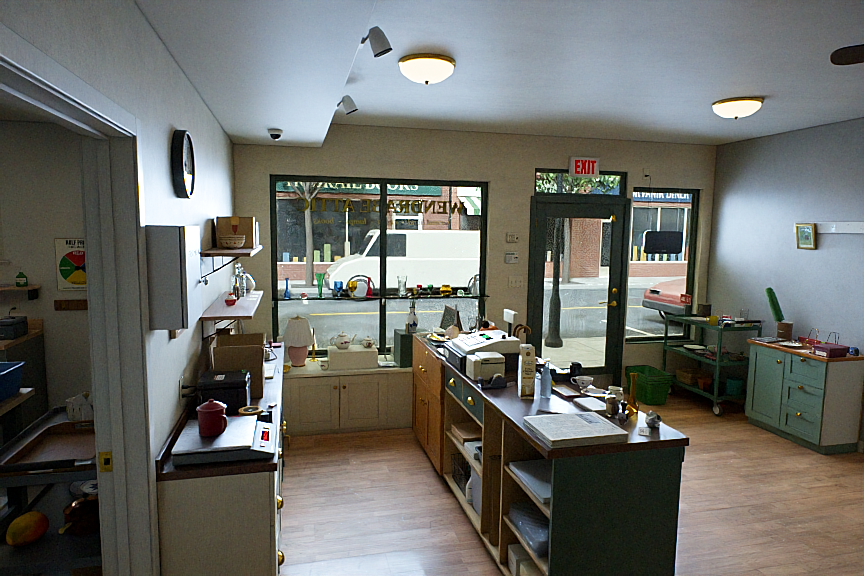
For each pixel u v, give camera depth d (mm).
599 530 2224
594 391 2881
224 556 2024
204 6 1791
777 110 4194
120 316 1758
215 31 2021
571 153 5515
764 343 4831
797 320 4991
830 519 3396
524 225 5480
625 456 2215
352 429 4749
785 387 4652
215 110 3405
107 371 1766
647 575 2305
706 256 6029
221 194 3909
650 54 2902
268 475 2029
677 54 2896
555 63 3079
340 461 4150
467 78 3409
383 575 2795
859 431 4441
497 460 2878
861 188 4415
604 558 2244
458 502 3550
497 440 2958
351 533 3175
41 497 2525
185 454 1984
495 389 2931
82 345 4646
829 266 4687
